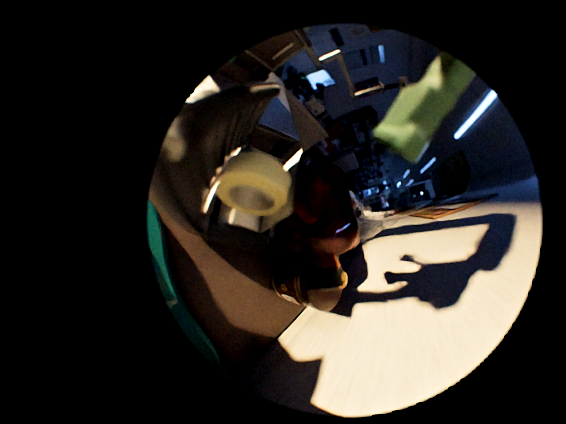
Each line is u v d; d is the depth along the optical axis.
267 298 0.091
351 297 0.154
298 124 0.626
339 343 0.067
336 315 0.117
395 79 0.721
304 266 0.097
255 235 0.070
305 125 0.665
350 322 0.098
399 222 0.772
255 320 0.060
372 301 0.130
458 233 0.198
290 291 0.090
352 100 1.332
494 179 0.421
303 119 0.592
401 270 0.185
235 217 0.056
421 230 0.381
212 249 0.051
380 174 6.074
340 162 2.029
